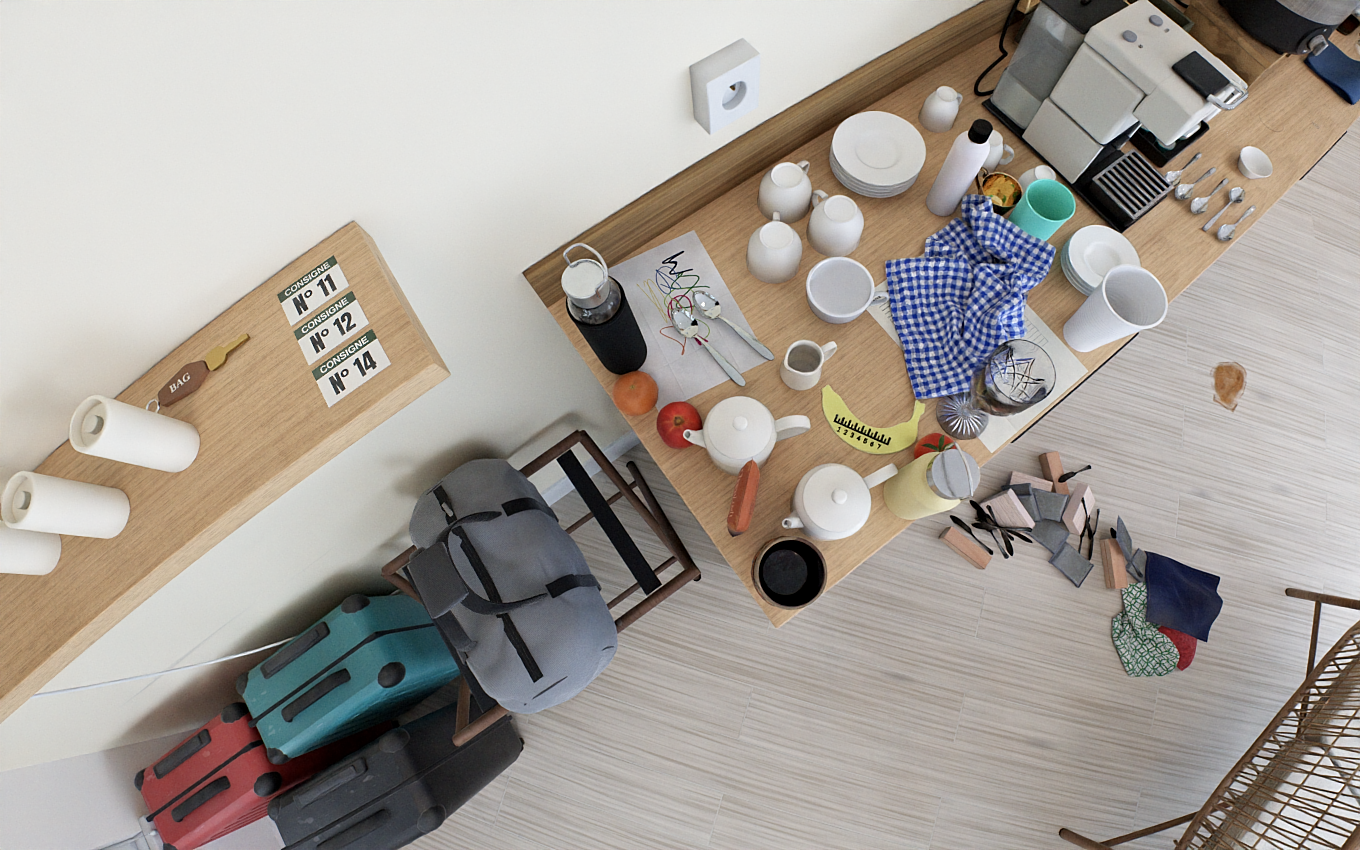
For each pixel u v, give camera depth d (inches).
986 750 55.72
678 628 60.44
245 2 12.34
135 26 10.99
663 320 31.29
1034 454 63.88
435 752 42.13
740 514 20.97
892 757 56.03
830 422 29.22
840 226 30.05
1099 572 59.99
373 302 19.02
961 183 29.33
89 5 9.94
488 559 35.65
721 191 32.91
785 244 29.72
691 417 27.59
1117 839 47.88
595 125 23.88
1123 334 26.33
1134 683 56.60
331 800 38.03
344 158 17.91
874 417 29.36
